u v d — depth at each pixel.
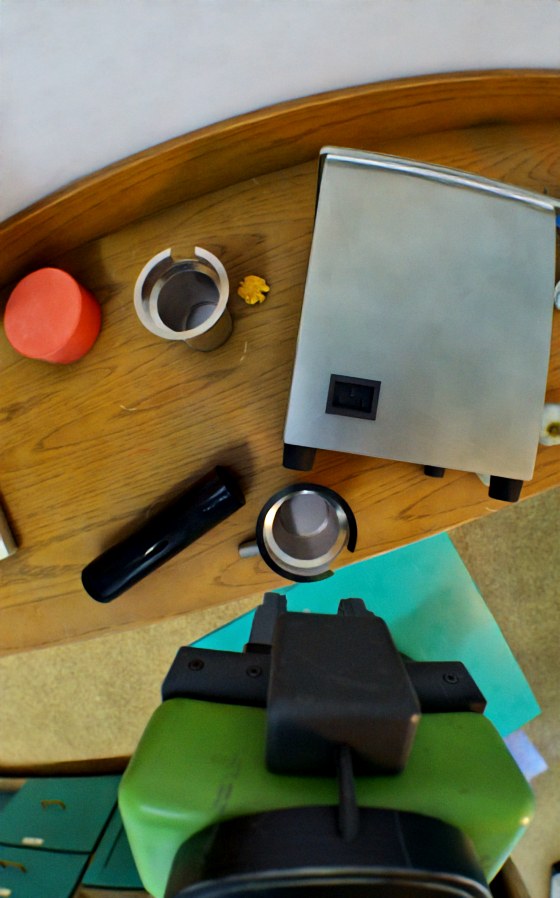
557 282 0.347
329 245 0.204
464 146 0.346
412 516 0.360
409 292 0.204
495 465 0.208
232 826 0.051
